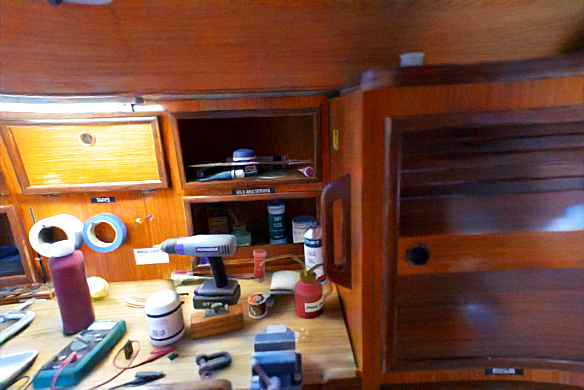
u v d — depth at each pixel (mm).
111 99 748
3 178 930
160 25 619
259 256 936
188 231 977
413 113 494
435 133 493
